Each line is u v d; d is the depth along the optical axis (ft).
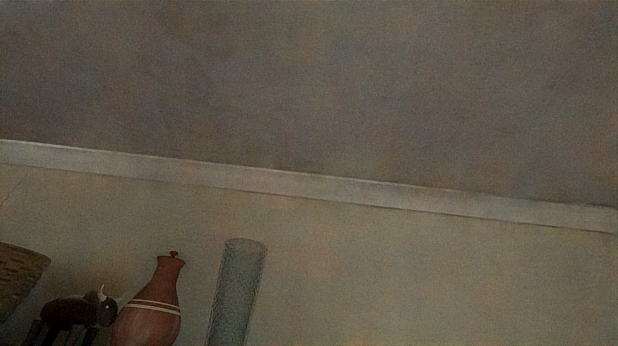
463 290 2.990
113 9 2.025
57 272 2.916
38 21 2.166
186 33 2.117
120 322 1.991
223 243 3.164
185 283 2.910
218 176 3.545
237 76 2.391
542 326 2.828
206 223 3.289
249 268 3.022
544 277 3.105
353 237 3.270
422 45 2.001
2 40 2.344
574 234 3.413
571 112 2.331
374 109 2.528
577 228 3.416
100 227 3.206
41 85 2.722
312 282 2.970
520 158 2.850
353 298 2.899
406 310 2.856
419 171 3.203
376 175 3.355
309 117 2.693
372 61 2.144
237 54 2.218
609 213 3.400
